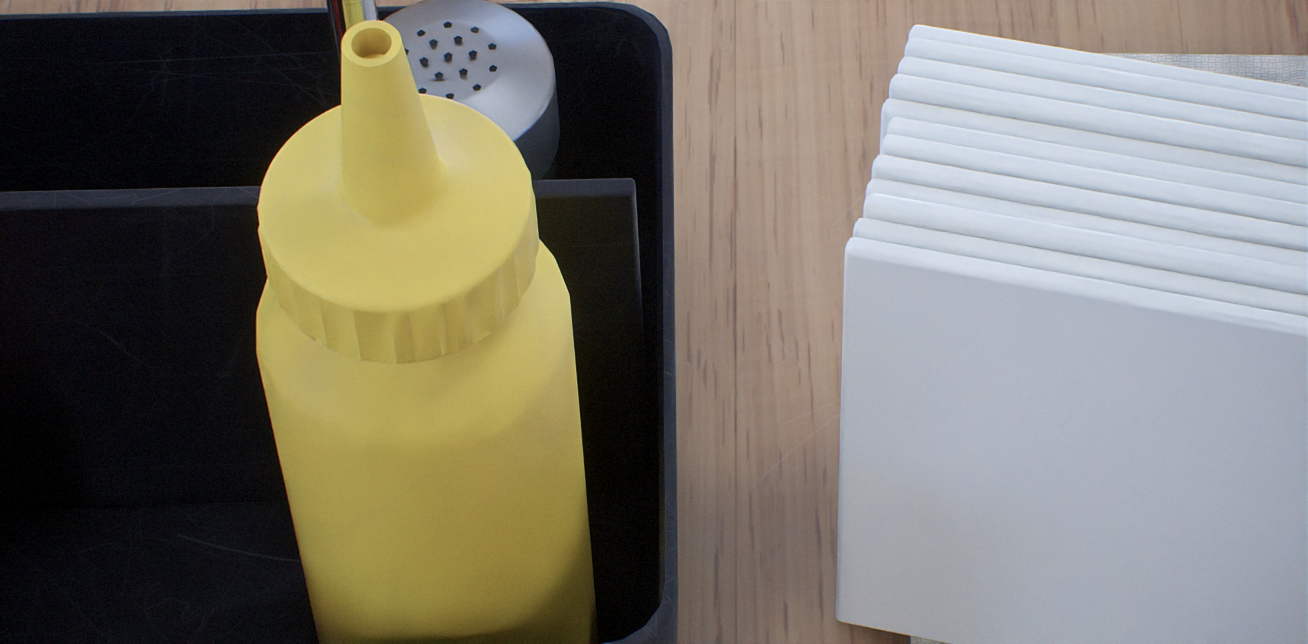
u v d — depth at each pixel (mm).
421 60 613
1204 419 560
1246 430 560
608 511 659
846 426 588
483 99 609
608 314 612
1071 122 560
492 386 538
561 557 588
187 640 647
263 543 659
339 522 564
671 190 628
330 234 523
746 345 686
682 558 657
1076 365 557
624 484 659
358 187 517
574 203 586
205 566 657
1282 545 584
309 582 601
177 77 670
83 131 683
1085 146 558
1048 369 560
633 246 596
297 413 544
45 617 651
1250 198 549
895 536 613
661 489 592
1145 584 605
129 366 626
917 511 604
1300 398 549
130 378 629
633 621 642
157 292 607
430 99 539
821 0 738
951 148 557
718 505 664
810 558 656
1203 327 540
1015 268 544
